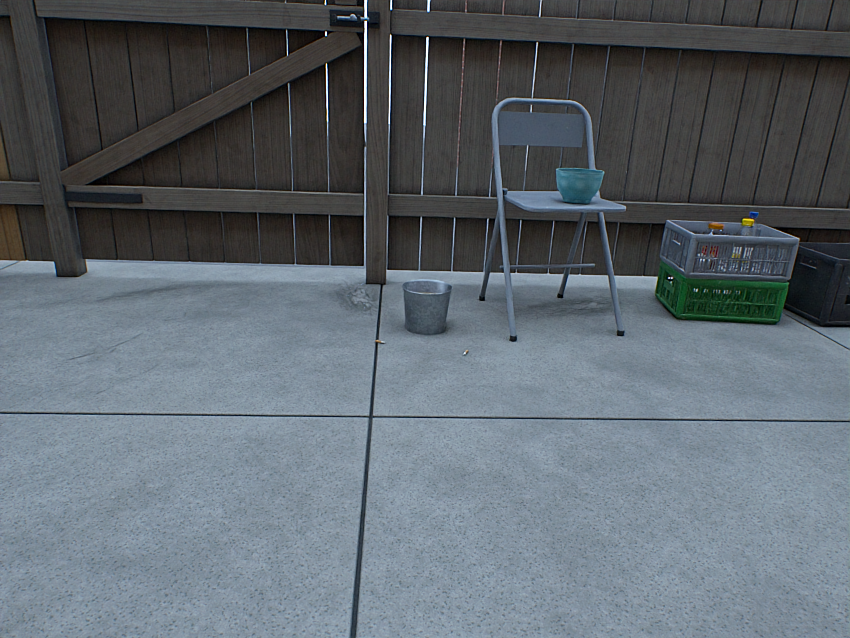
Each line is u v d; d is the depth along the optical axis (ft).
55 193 8.054
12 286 7.968
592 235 8.829
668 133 8.383
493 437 4.844
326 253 8.647
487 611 3.180
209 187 8.249
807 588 3.427
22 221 8.349
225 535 3.647
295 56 7.633
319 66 7.696
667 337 7.146
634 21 7.870
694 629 3.123
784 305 8.354
